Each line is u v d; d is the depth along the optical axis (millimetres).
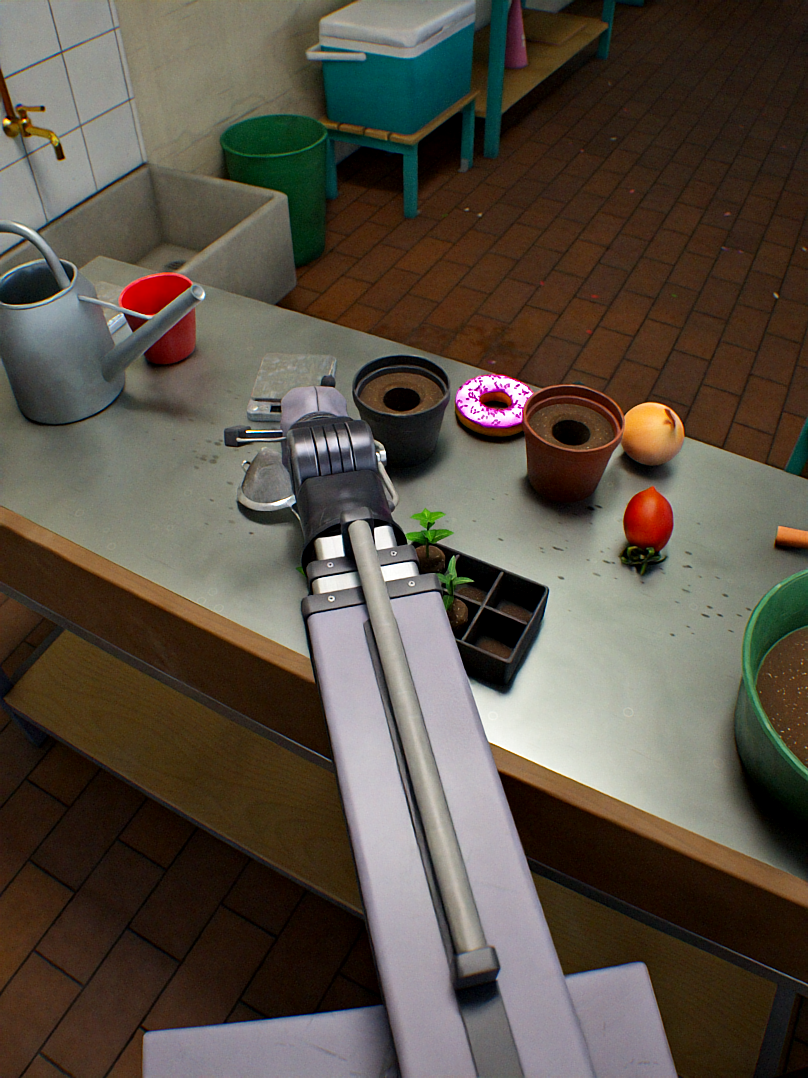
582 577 906
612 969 541
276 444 1052
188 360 1172
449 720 499
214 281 2081
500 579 851
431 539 810
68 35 1967
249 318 1238
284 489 950
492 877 435
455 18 2738
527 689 815
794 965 607
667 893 622
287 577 911
